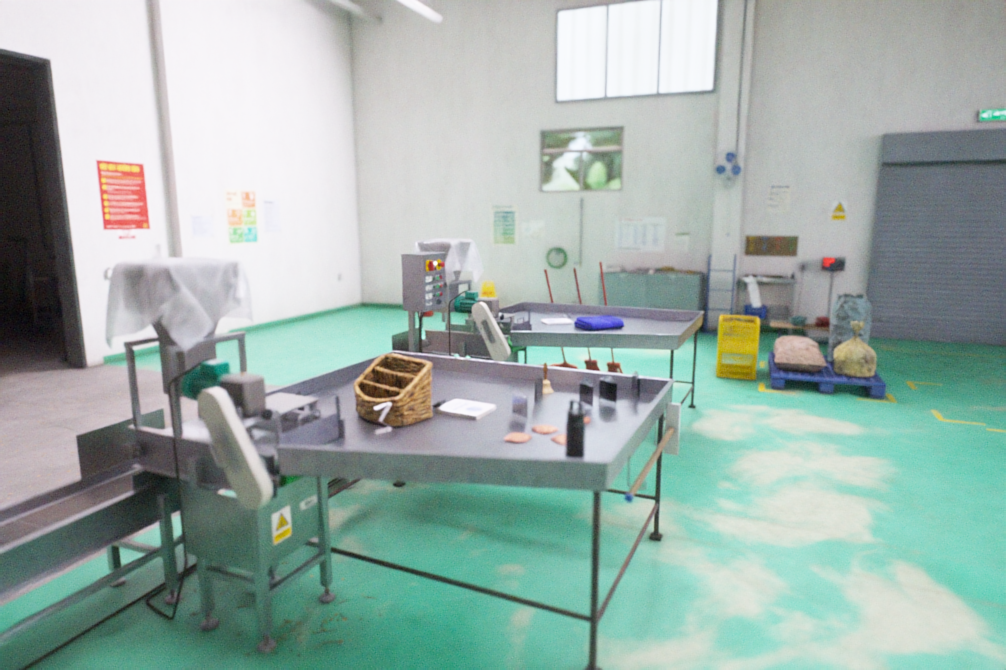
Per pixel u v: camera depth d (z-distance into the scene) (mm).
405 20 11018
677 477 4212
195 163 8362
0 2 6281
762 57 9082
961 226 8503
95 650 2536
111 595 2905
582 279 10606
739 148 9161
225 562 2538
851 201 8966
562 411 3030
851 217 8998
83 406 5816
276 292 10133
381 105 11460
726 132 9190
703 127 9524
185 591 2935
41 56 6664
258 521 2436
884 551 3277
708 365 7387
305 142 10536
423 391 2861
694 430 5139
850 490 4008
